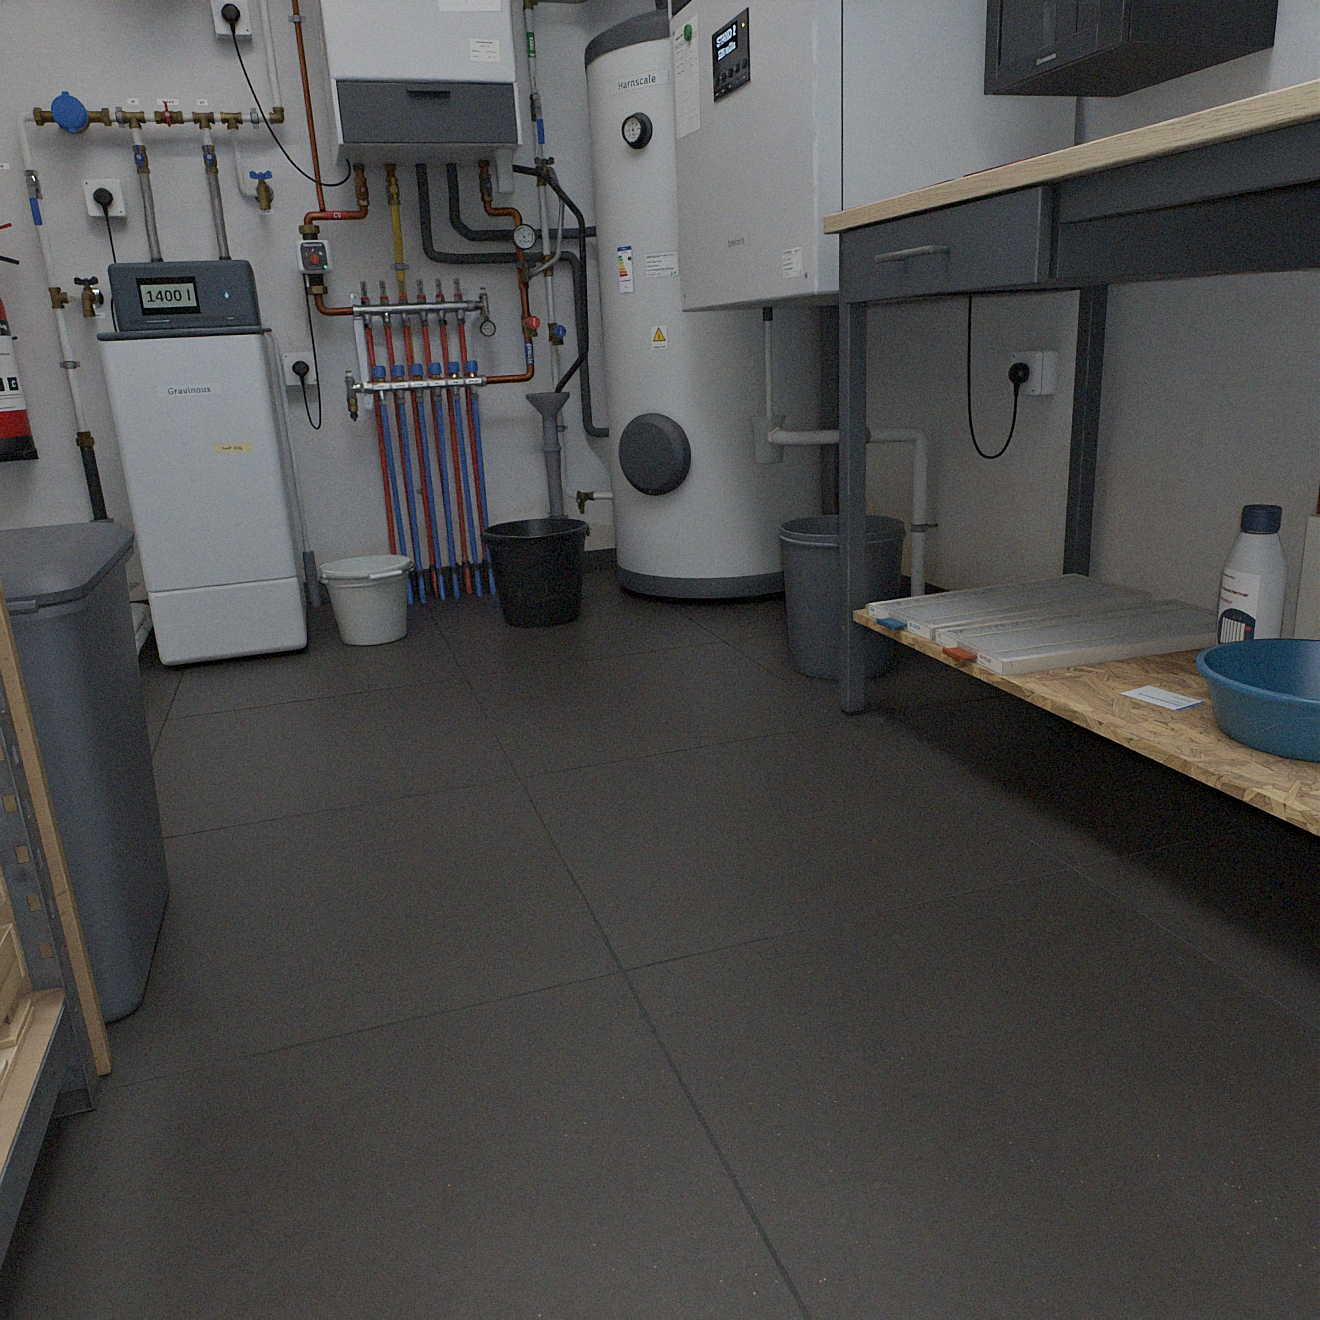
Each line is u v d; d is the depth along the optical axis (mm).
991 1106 954
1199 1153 887
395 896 1383
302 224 2801
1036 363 2051
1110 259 1286
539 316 3049
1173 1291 763
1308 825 1038
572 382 3127
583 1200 874
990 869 1369
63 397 2735
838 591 2080
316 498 2990
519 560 2604
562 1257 820
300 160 2761
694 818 1561
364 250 2863
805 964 1184
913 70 1777
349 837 1561
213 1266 829
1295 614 1631
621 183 2584
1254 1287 763
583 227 2778
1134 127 1802
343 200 2816
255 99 2631
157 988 1206
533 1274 806
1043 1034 1046
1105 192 1171
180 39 2614
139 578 2902
